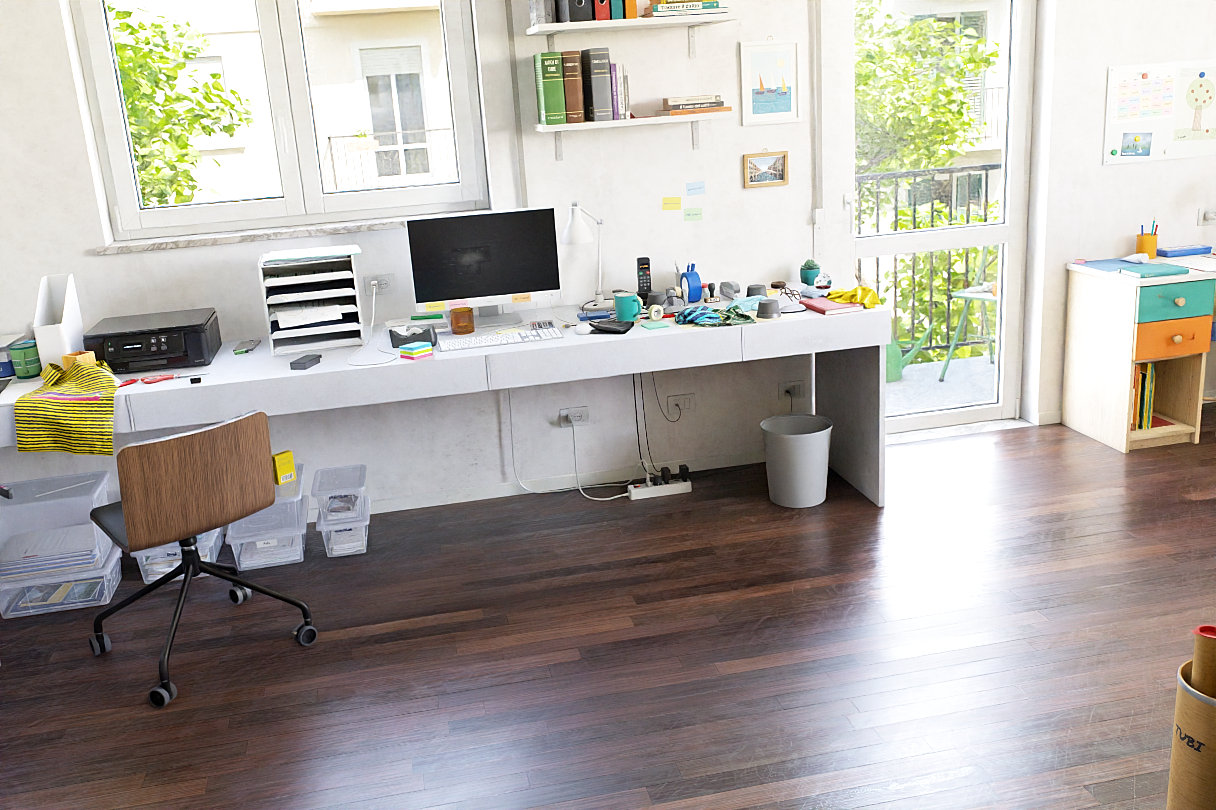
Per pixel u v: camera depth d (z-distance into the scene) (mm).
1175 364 4606
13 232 3881
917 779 2544
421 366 3595
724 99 4258
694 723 2825
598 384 4456
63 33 3752
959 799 2465
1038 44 4569
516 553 3933
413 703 3008
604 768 2665
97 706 3104
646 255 4357
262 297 4107
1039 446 4643
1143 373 4505
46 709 3107
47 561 3690
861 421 4190
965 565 3600
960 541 3782
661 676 3058
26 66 3755
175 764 2802
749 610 3399
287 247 4078
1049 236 4685
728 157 4320
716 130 4283
